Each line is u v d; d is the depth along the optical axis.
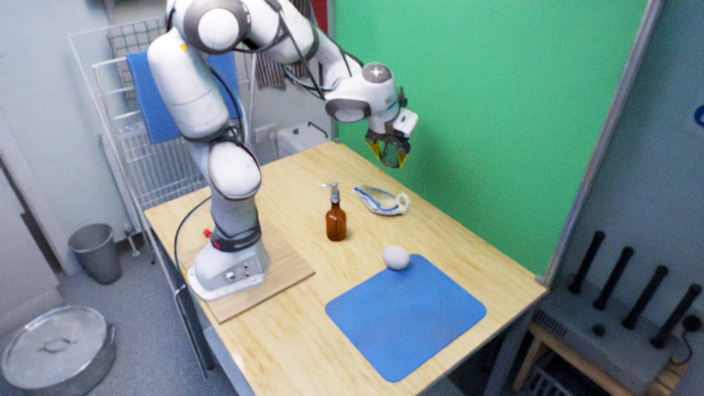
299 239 1.324
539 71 0.967
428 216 1.405
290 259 1.238
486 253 1.271
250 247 1.130
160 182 2.410
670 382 1.454
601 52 0.846
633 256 1.547
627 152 1.428
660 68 1.258
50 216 2.190
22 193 2.069
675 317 1.361
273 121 2.786
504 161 1.141
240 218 1.061
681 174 1.321
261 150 2.838
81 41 1.921
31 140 1.986
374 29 1.354
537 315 1.628
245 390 1.651
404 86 1.343
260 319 1.093
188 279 1.177
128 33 1.816
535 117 1.019
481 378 1.931
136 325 2.162
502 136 1.116
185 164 2.451
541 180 1.071
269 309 1.117
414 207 1.442
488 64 1.069
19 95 1.871
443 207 1.408
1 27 1.718
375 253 1.275
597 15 0.825
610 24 0.813
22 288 2.090
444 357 1.006
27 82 1.867
